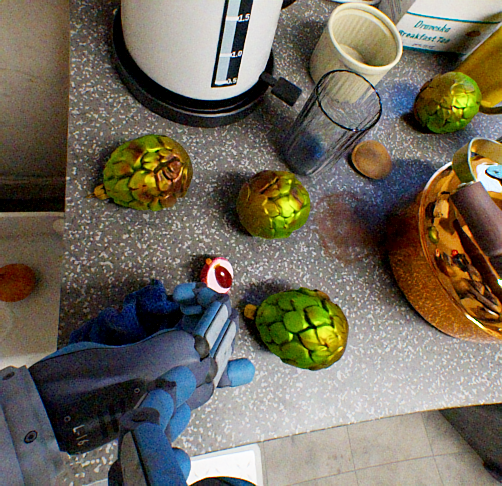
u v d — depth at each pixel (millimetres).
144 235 331
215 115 366
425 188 351
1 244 621
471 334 343
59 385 167
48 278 621
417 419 1282
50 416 164
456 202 275
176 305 295
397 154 441
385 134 447
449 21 466
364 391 337
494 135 494
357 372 341
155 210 312
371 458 1201
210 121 372
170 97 358
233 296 333
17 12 577
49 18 585
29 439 150
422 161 448
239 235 355
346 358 343
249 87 373
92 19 390
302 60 450
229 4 269
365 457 1197
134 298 295
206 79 331
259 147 394
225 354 217
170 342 186
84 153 341
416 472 1226
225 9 272
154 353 182
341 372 337
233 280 338
